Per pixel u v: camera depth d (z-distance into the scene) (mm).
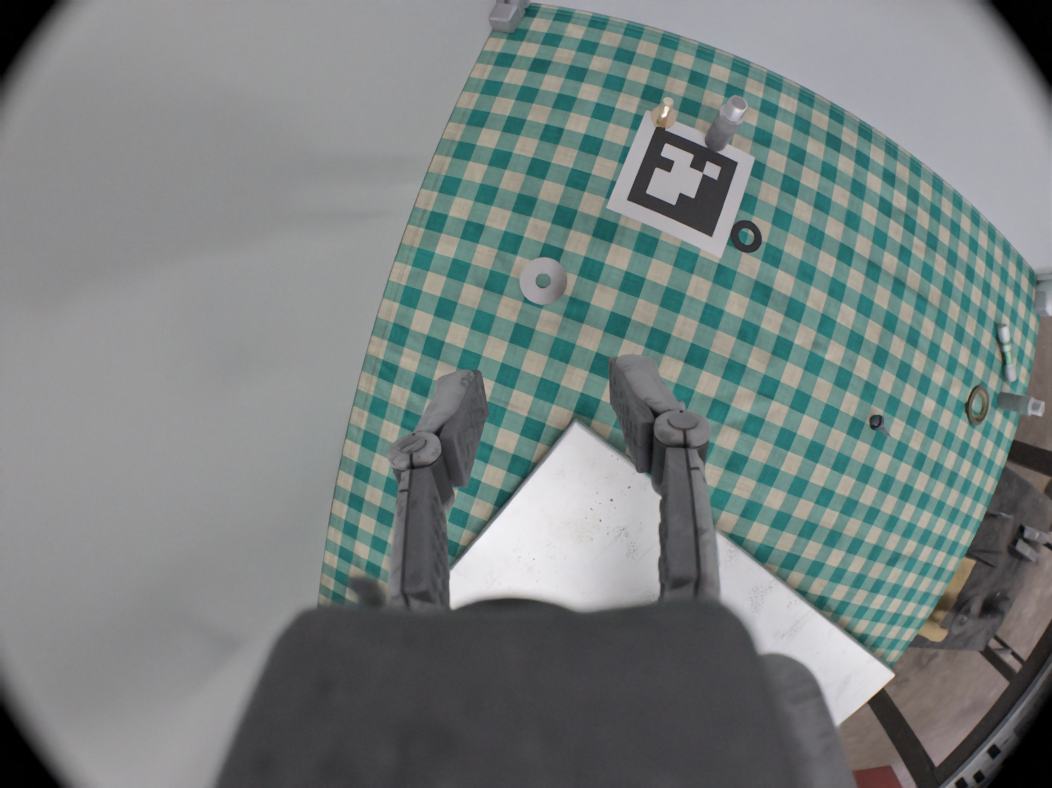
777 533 254
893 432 229
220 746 187
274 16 92
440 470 83
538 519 265
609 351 260
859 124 201
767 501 253
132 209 84
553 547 266
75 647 78
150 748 112
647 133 235
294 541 265
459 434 89
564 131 244
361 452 299
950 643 767
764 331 240
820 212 221
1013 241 171
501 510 270
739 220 233
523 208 256
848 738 1087
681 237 242
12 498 57
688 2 178
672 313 250
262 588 233
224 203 122
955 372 210
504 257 263
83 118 51
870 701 578
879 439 232
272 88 114
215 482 168
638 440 85
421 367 282
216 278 134
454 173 260
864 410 232
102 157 64
